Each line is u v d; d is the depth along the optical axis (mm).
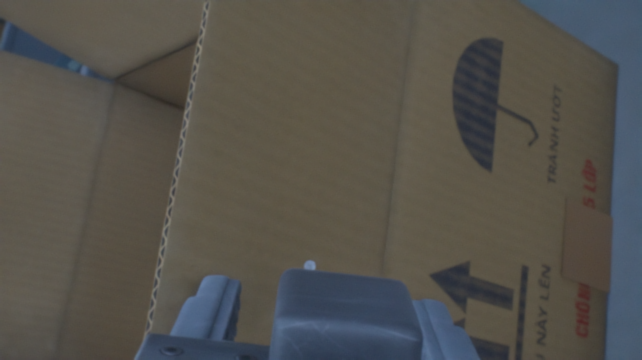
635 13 567
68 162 687
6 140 667
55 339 660
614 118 553
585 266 511
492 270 455
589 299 510
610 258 529
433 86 441
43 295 661
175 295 309
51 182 678
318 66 379
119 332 694
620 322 514
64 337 664
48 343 657
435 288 425
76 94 699
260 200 345
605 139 542
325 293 153
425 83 438
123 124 717
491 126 470
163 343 167
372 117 405
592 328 509
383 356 142
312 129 373
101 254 692
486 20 477
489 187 462
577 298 503
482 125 465
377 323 142
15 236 658
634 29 564
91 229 688
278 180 354
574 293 502
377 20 414
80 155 693
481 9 475
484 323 446
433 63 443
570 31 605
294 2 370
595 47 584
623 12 574
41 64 690
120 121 716
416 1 441
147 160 728
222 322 204
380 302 152
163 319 304
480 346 442
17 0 628
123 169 713
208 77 330
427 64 440
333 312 144
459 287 437
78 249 680
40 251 665
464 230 444
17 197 664
